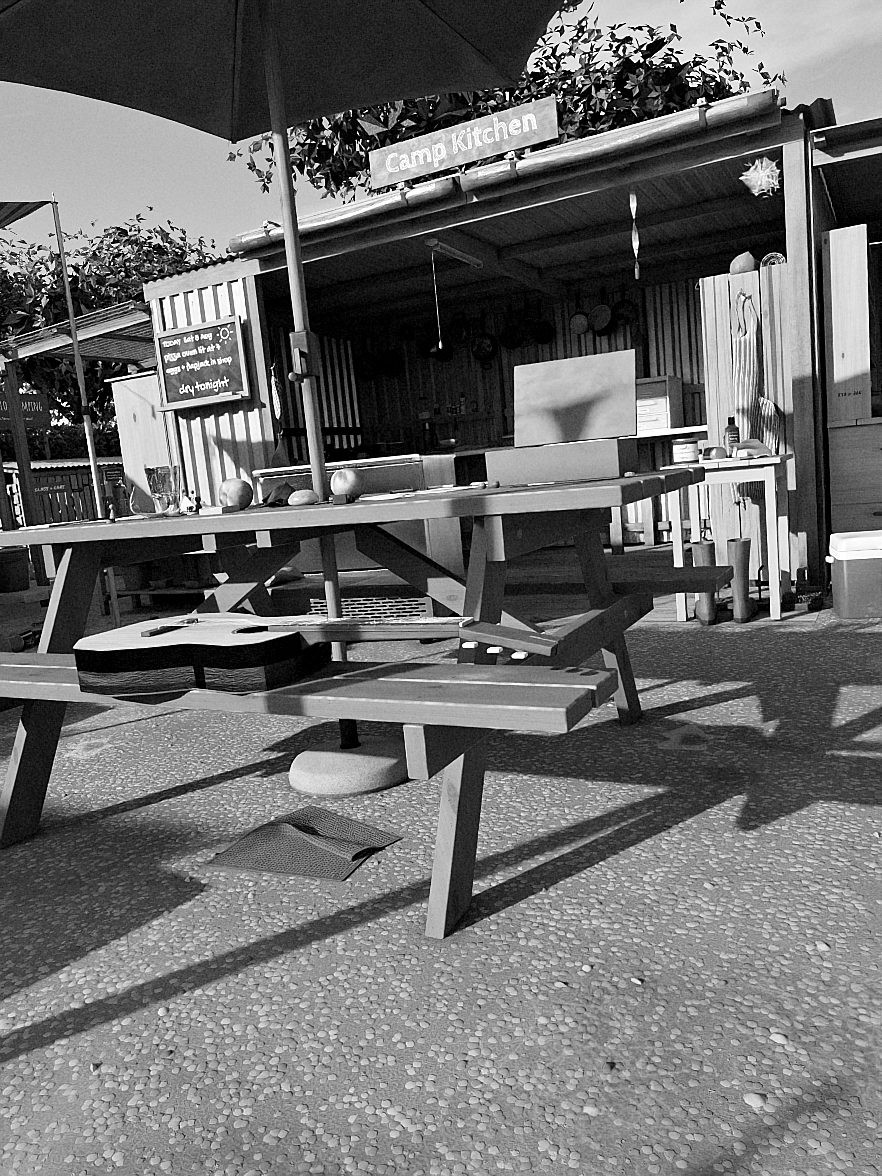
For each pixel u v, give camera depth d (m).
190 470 5.938
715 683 2.884
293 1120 1.104
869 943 1.359
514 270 6.002
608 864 1.701
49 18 2.296
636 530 7.067
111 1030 1.327
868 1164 0.954
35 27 2.307
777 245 6.191
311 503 2.051
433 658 3.673
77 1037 1.318
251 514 1.912
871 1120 1.014
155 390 6.007
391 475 3.853
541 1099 1.098
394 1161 1.022
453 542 4.359
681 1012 1.239
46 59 2.413
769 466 3.647
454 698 1.366
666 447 6.911
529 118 4.373
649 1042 1.183
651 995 1.284
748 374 4.356
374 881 1.726
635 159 4.150
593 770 2.208
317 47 2.607
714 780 2.067
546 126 4.340
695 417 6.768
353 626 1.528
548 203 4.500
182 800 2.282
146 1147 1.082
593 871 1.679
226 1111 1.131
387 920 1.572
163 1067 1.230
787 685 2.781
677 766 2.180
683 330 6.677
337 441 7.797
